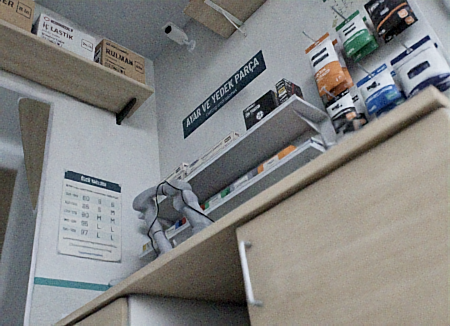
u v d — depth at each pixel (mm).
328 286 751
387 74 1292
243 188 1514
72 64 2026
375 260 700
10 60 1957
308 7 1832
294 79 1766
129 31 2647
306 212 836
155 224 1621
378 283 685
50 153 1957
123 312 1240
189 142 2230
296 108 1490
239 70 2078
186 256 1089
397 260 672
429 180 671
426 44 1234
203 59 2372
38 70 2028
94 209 1953
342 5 1680
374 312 676
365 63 1494
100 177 2080
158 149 2458
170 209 1980
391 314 655
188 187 1600
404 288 652
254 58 2015
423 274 637
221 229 985
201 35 2469
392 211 703
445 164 660
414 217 672
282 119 1531
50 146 1977
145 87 2225
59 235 1774
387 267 681
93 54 2117
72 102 2204
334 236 772
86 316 1403
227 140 1721
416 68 1218
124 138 2323
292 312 792
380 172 740
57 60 1994
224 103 2092
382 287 678
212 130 2104
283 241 859
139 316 1246
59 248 1745
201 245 1043
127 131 2366
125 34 2661
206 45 2392
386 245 693
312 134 1584
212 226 1009
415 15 1352
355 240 738
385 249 692
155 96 2686
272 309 829
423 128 704
